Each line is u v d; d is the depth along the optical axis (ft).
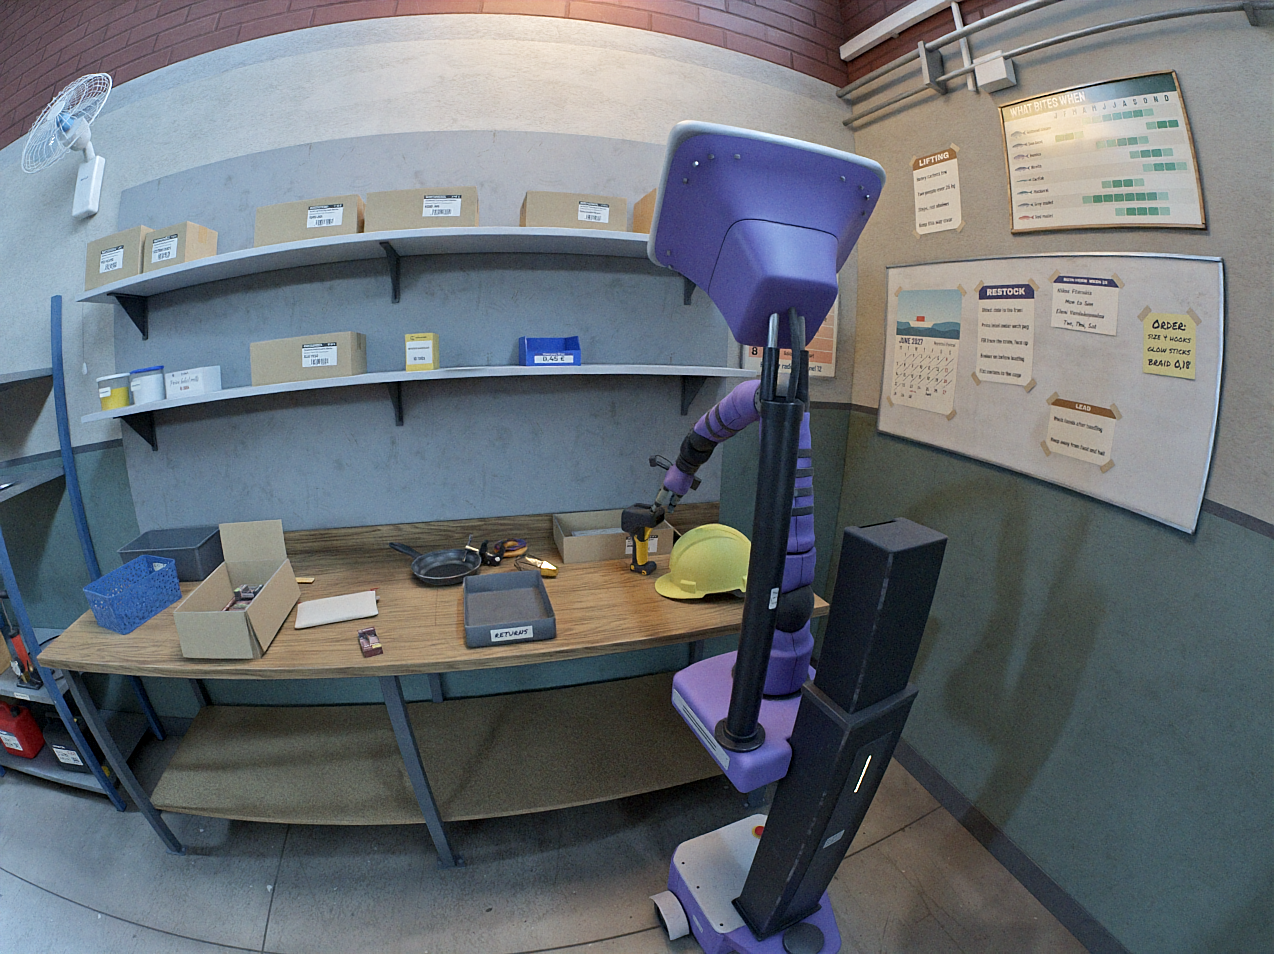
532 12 3.638
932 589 2.066
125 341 3.358
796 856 2.389
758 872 2.774
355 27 3.138
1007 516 3.965
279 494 4.456
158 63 2.330
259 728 4.529
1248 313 1.362
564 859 4.230
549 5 3.649
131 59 2.100
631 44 4.055
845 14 4.333
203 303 3.617
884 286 5.253
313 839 3.904
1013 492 3.881
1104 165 2.170
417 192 3.454
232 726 4.431
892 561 1.864
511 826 4.598
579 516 5.409
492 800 4.186
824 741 2.204
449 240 3.796
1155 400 2.324
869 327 5.641
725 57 4.349
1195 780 1.692
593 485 5.460
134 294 3.083
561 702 5.751
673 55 4.211
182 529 4.110
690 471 3.919
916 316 4.819
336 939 2.853
